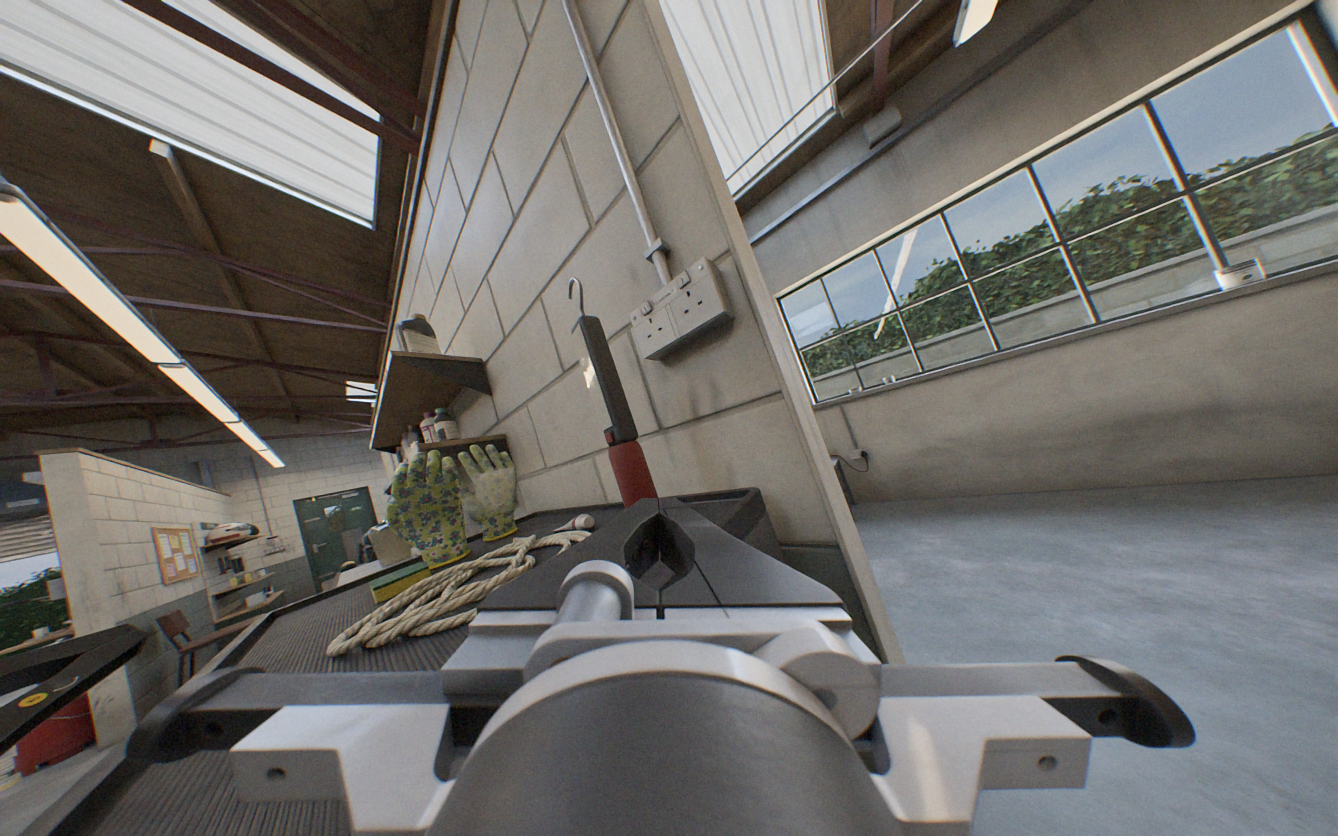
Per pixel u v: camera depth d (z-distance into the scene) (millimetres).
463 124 721
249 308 2750
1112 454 1604
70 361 2983
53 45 1273
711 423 411
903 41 1662
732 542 88
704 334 387
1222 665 720
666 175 389
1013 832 559
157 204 1840
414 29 1346
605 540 91
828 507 325
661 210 403
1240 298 1318
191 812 114
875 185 2033
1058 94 1522
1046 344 1665
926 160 1859
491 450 597
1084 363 1611
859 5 1499
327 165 1833
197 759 146
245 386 4049
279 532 4848
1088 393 1620
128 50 1314
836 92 1833
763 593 63
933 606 1145
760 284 405
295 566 4871
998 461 1883
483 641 53
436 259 1010
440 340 1138
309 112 1605
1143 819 533
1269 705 631
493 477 589
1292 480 1284
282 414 5117
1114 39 1401
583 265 526
